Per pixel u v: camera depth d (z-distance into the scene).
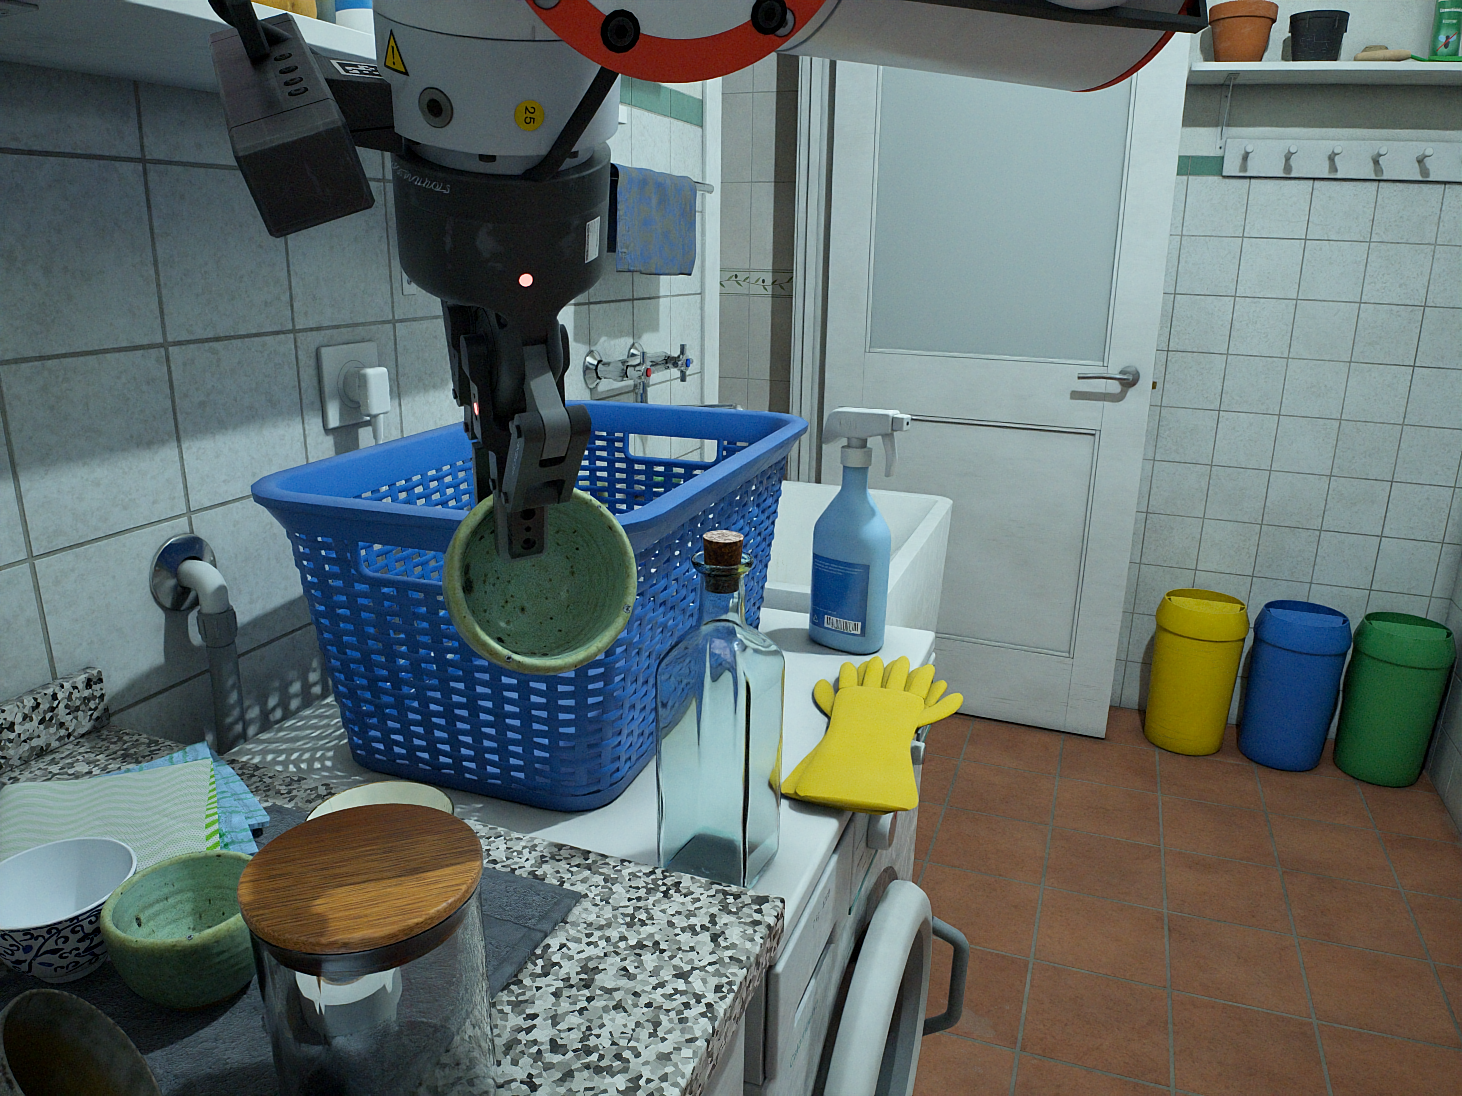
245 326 0.903
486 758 0.786
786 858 0.728
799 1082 0.779
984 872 2.134
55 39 0.604
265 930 0.367
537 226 0.322
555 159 0.304
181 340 0.840
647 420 1.177
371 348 1.056
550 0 0.181
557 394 0.349
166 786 0.664
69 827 0.611
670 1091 0.458
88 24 0.567
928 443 2.710
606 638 0.428
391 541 0.724
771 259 2.946
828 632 1.110
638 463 1.191
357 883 0.396
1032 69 0.258
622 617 0.433
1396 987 1.769
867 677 0.999
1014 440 2.617
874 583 1.075
